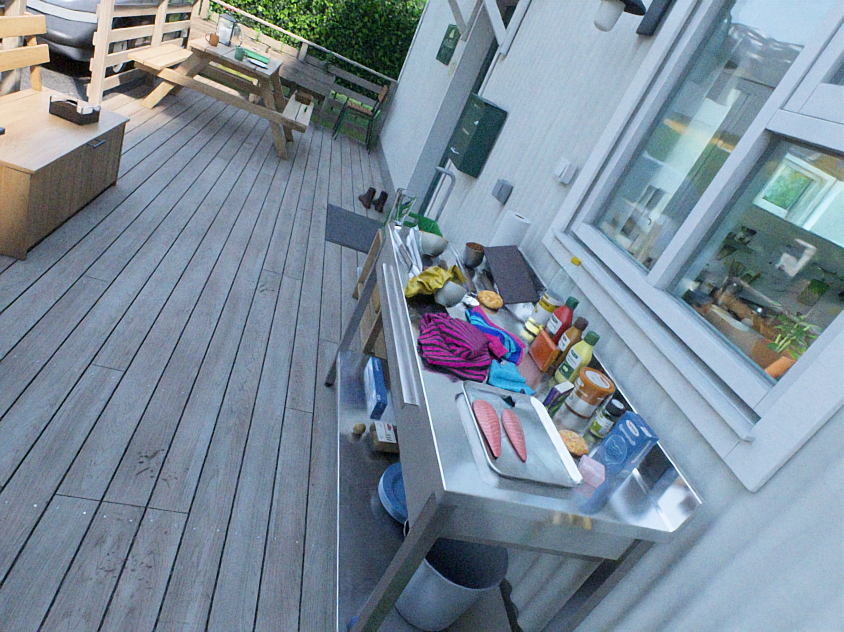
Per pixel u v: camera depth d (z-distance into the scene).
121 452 1.755
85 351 2.063
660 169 1.953
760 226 3.439
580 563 1.459
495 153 2.992
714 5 1.631
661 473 1.212
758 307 3.609
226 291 2.830
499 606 1.592
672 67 1.712
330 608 1.599
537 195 2.347
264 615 1.504
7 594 1.298
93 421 1.811
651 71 1.756
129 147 3.929
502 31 3.206
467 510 1.028
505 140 2.891
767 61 2.892
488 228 2.742
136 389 2.008
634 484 1.238
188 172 3.990
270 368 2.439
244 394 2.224
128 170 3.592
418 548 1.055
